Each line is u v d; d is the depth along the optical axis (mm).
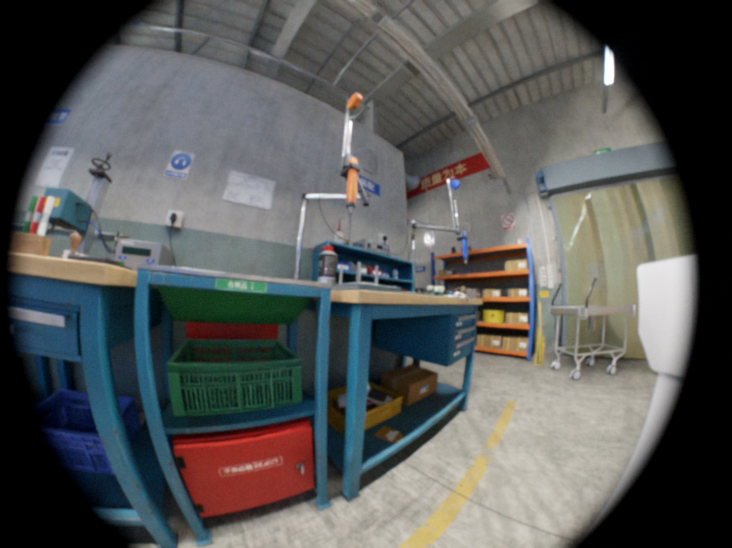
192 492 246
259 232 1016
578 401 758
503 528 228
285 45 1477
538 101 1878
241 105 895
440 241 4017
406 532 318
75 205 236
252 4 889
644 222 827
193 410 360
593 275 1561
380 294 560
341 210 1376
